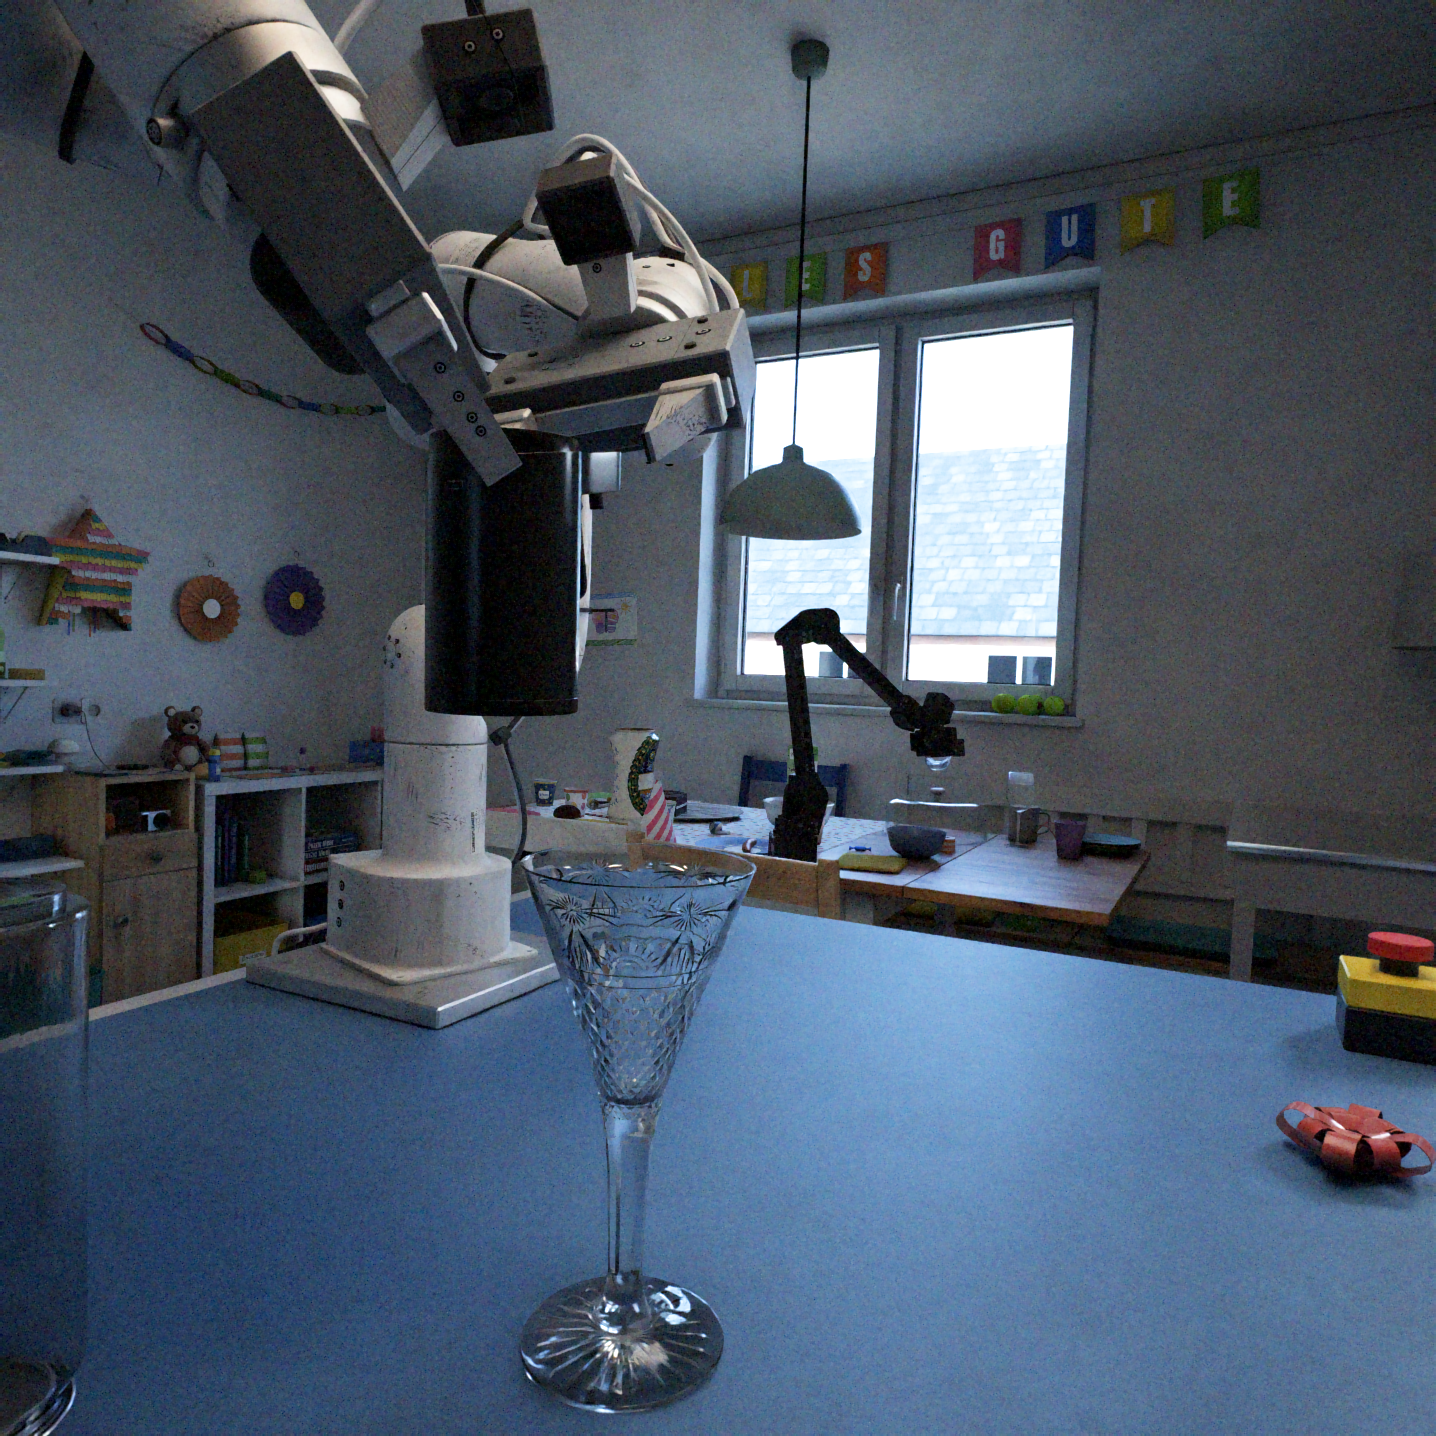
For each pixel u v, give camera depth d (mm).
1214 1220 480
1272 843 1842
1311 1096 635
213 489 3592
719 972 852
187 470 3501
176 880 3136
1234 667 3014
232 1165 495
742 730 3782
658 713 3952
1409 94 2691
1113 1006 802
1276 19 2414
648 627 3964
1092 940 2862
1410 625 2546
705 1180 499
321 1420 331
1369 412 2842
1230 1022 773
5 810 3047
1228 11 2393
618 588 4025
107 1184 473
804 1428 336
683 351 499
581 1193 482
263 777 3437
